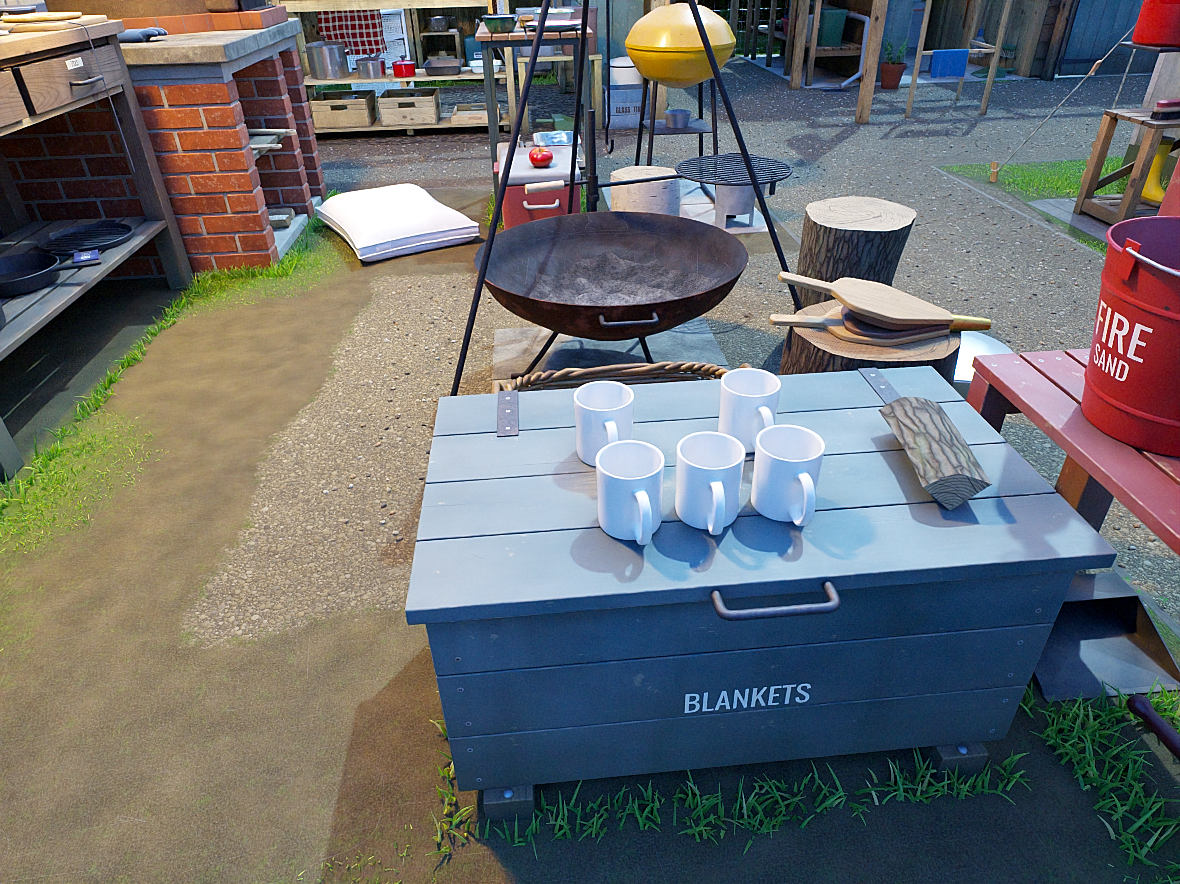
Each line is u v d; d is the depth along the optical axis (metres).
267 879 1.028
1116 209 3.145
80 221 2.714
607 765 1.071
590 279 2.266
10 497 1.762
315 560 1.564
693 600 0.869
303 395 2.146
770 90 6.296
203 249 2.909
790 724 1.059
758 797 1.111
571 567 0.889
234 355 2.368
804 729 1.068
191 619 1.433
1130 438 1.066
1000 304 2.567
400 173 4.241
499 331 2.464
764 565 0.885
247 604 1.462
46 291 2.151
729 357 2.284
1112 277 1.021
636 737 1.043
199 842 1.073
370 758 1.178
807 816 1.085
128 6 2.761
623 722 1.026
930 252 3.001
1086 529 0.926
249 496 1.753
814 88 6.332
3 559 1.587
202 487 1.786
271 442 1.944
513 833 1.074
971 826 1.068
